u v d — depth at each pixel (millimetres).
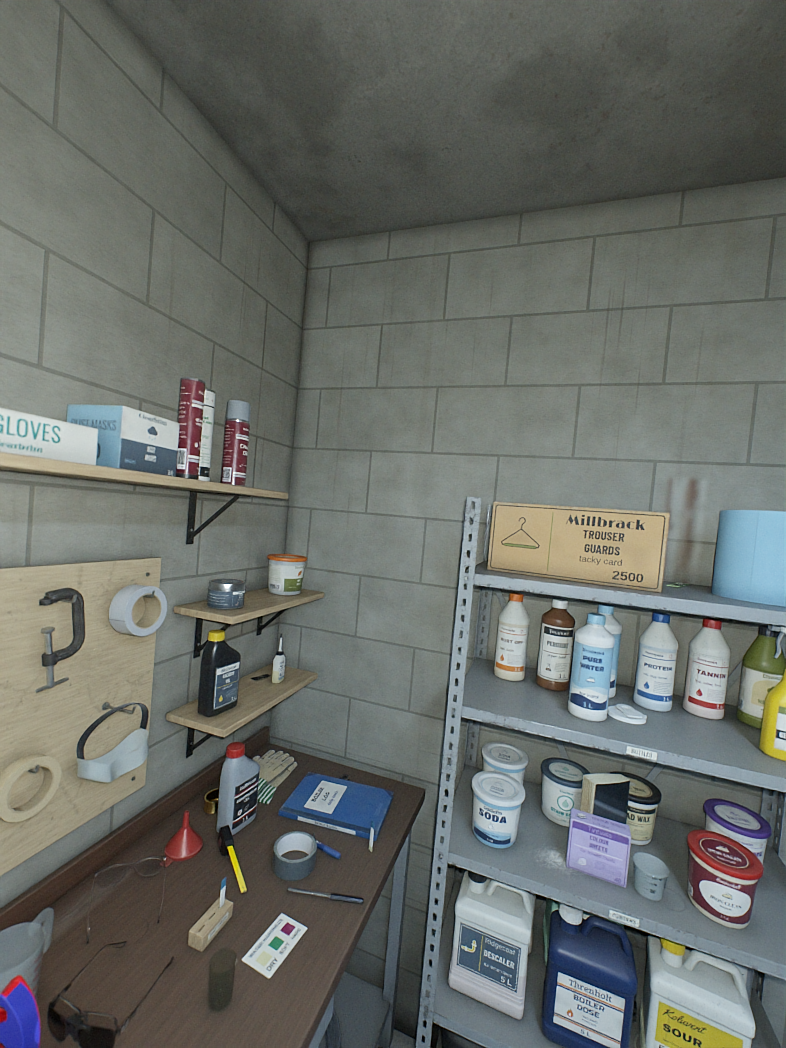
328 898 1034
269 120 1168
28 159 813
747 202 1232
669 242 1294
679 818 1285
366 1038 1367
